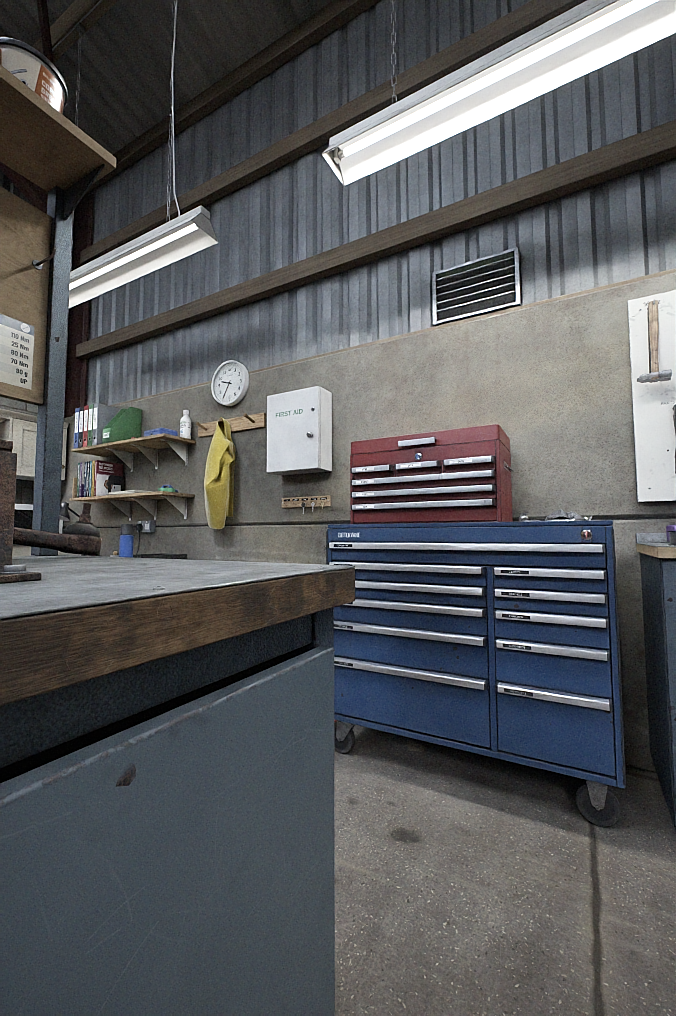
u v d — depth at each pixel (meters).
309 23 2.932
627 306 1.825
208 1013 0.288
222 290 3.189
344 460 2.453
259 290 3.011
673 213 1.932
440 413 2.195
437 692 1.613
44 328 0.750
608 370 1.845
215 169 3.416
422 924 1.038
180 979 0.270
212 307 3.230
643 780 1.642
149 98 3.569
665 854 1.263
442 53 2.442
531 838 1.330
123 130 3.837
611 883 1.158
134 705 0.275
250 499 2.776
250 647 0.373
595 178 2.049
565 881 1.165
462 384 2.148
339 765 1.754
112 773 0.236
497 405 2.060
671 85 1.964
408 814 1.446
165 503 3.171
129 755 0.245
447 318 2.361
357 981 0.905
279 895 0.357
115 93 3.572
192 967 0.278
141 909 0.248
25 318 0.724
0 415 3.376
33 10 3.095
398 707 1.684
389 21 2.714
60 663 0.210
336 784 1.620
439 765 1.752
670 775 1.280
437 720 1.607
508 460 1.890
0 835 0.190
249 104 3.297
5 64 0.633
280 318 3.002
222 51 3.227
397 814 1.446
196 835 0.285
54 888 0.209
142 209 3.851
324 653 0.433
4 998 0.190
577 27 1.427
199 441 3.035
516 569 1.473
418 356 2.271
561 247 2.158
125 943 0.239
